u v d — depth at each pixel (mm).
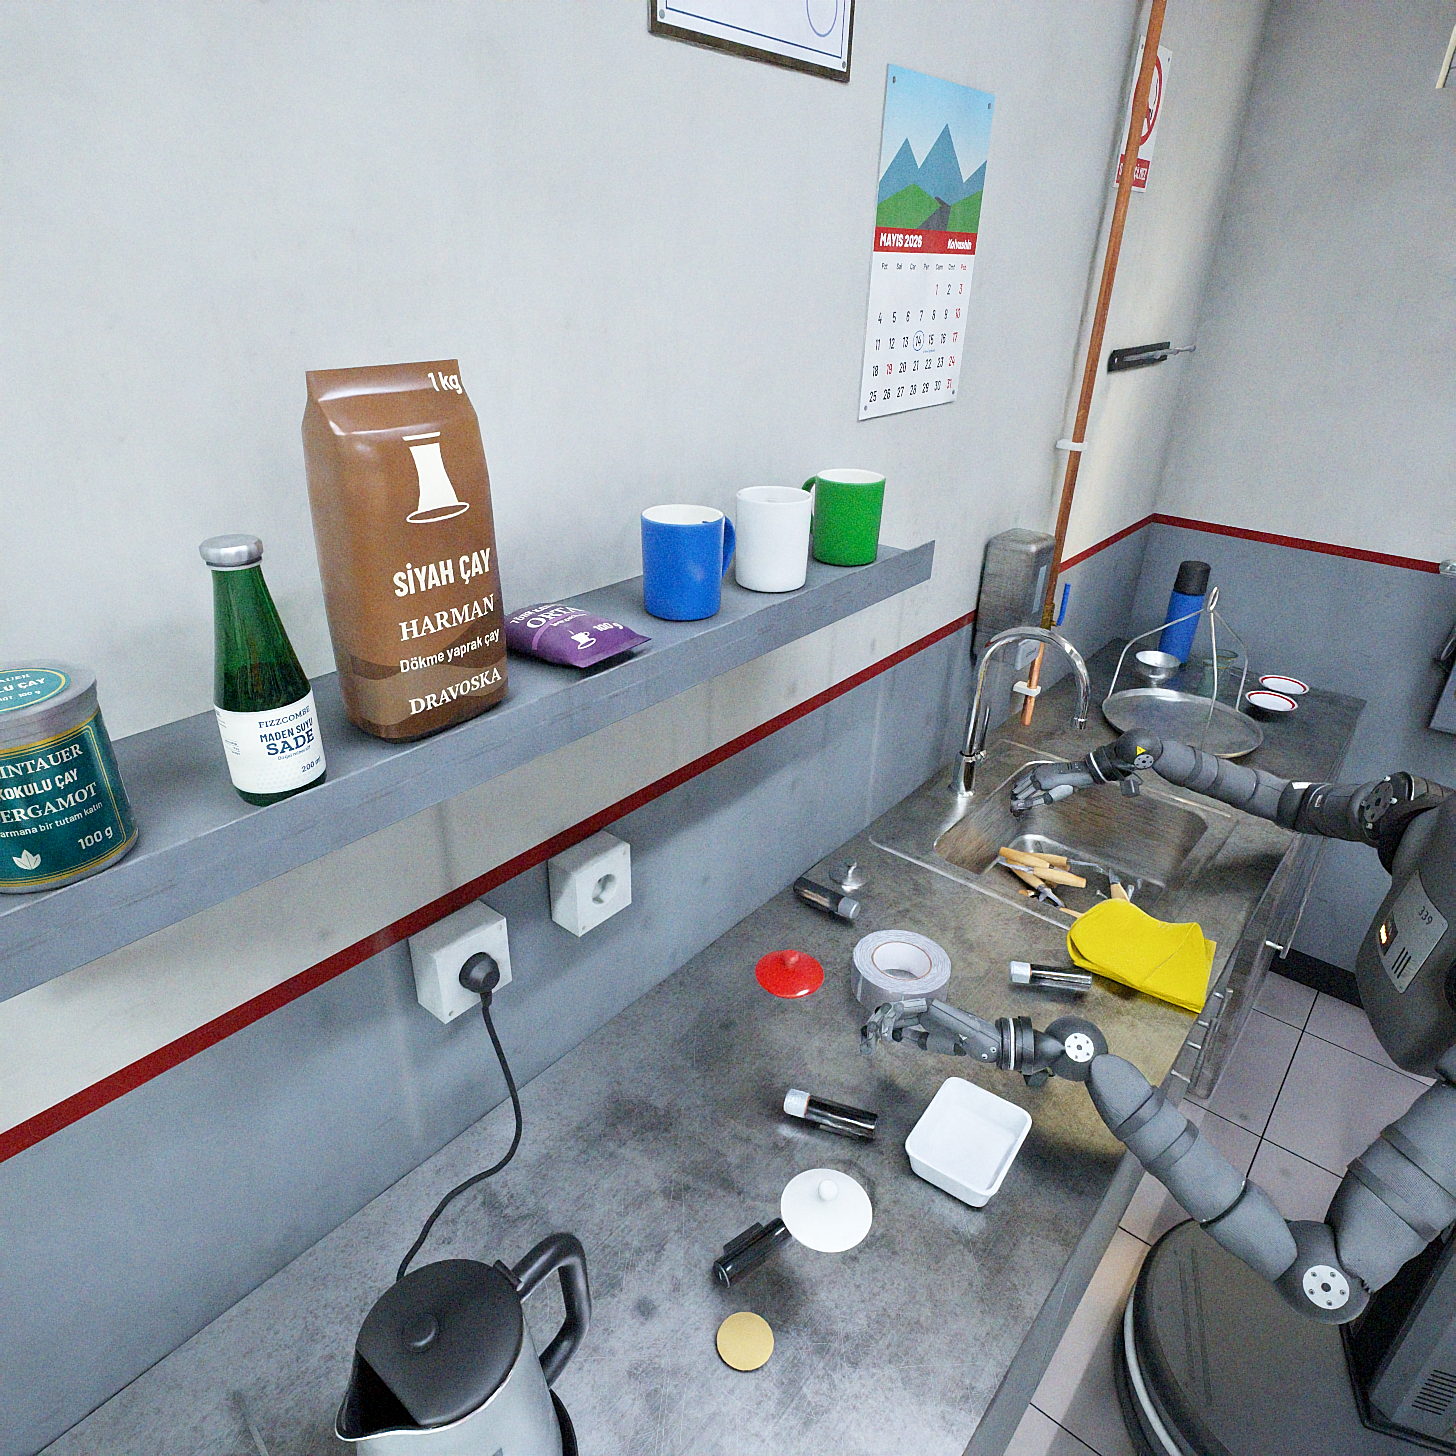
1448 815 1185
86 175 567
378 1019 952
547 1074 1179
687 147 915
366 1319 692
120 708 673
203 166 611
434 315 766
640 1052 1215
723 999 1305
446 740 649
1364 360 2133
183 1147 823
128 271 597
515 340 832
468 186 755
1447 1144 939
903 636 1598
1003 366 1578
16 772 484
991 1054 1102
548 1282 943
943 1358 889
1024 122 1389
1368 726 2373
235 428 675
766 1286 946
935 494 1530
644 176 886
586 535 968
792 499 1017
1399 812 1283
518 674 793
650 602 917
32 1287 755
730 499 1130
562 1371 818
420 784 643
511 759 702
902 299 1278
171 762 645
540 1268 745
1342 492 2243
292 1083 893
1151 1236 1987
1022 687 2066
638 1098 1150
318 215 674
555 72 783
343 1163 975
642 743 1143
